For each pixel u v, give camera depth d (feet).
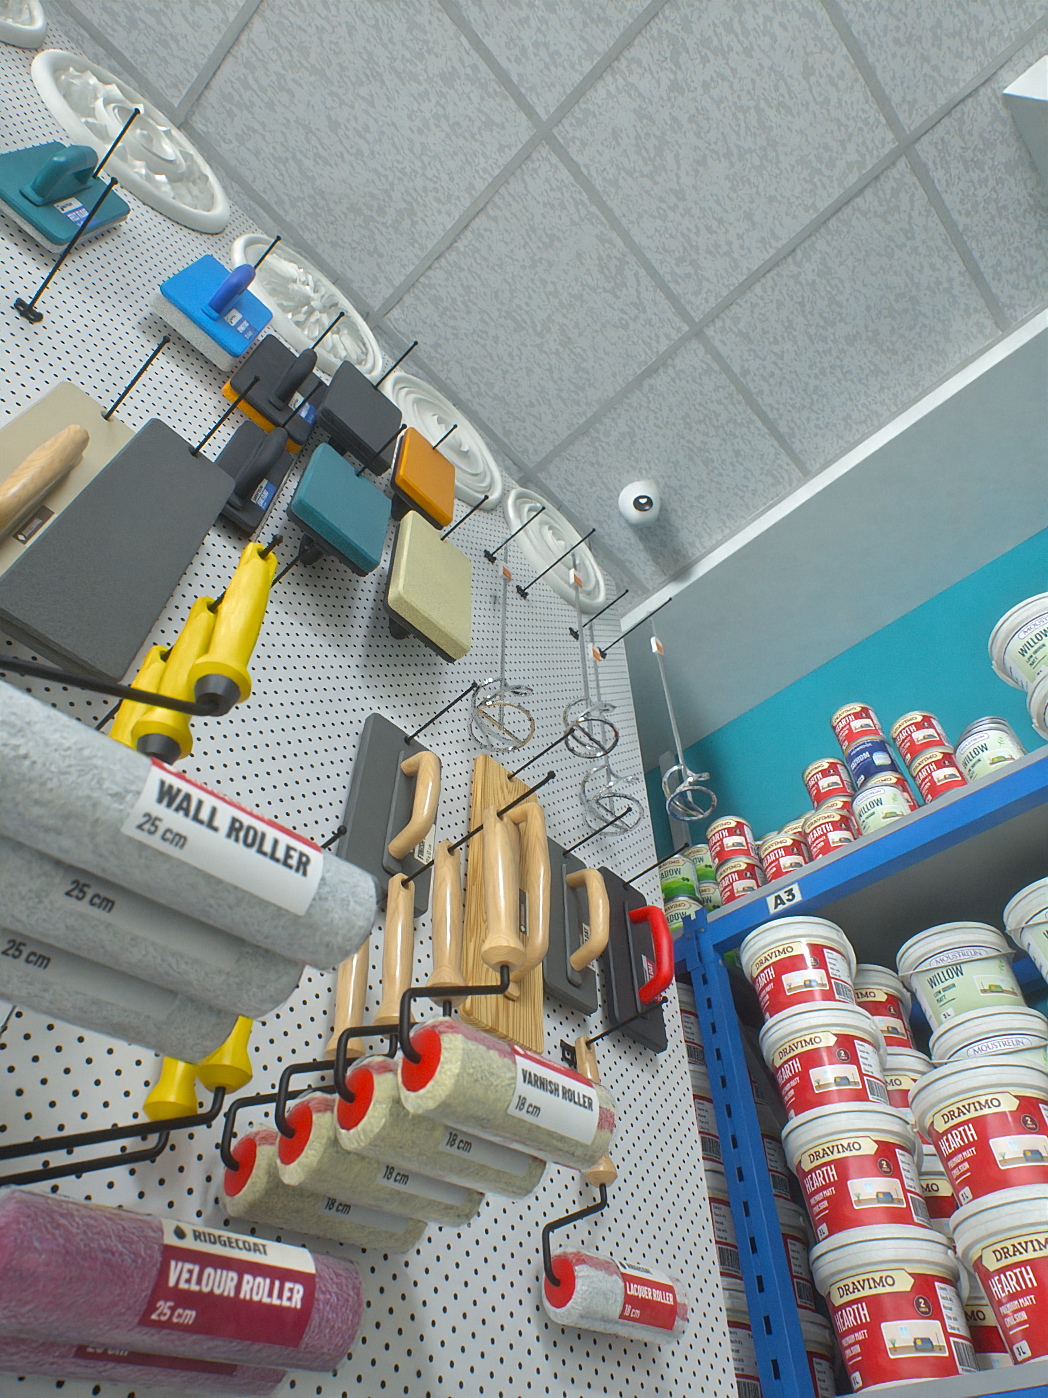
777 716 9.313
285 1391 2.041
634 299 7.118
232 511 3.658
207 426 4.081
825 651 9.164
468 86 6.189
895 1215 3.906
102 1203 1.966
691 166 6.501
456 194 6.631
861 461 7.766
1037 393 7.355
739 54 6.059
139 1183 2.048
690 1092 4.095
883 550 8.361
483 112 6.289
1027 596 7.873
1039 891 4.859
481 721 4.459
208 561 3.531
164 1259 1.586
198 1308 1.595
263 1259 1.731
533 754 4.768
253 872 1.470
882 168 6.498
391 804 3.371
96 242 4.231
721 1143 4.562
